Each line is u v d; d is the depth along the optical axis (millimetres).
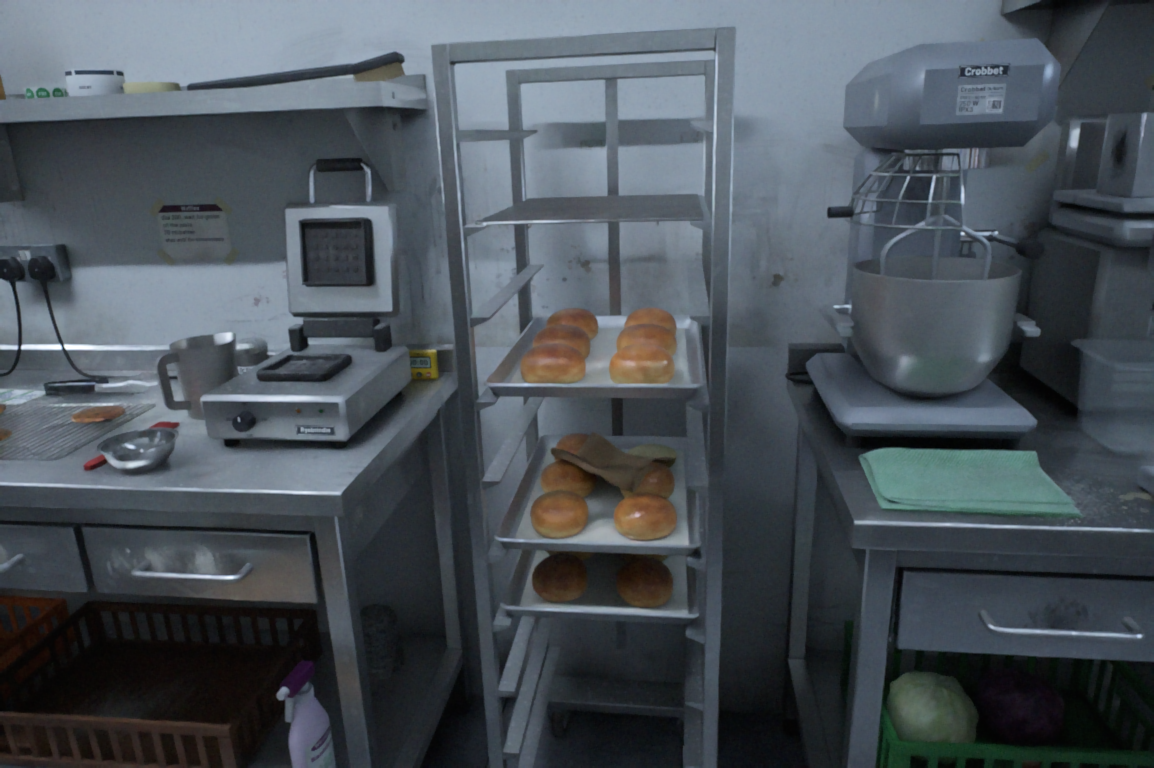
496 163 1643
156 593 1308
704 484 1179
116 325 1879
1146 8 1407
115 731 1556
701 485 1177
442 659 1898
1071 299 1364
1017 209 1535
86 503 1241
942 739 1439
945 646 1096
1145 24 1414
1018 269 1204
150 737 1674
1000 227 1549
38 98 1462
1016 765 1326
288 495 1187
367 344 1789
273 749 1635
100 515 1285
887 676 1753
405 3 1572
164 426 1460
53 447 1353
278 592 1274
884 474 1144
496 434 1831
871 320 1223
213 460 1315
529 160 1632
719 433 1141
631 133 1589
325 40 1615
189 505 1216
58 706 1778
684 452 1630
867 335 1238
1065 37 1378
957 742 1442
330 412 1306
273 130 1686
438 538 1847
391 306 1575
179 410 1574
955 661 1793
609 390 1165
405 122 1643
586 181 1630
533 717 1640
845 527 1088
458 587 1896
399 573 1984
